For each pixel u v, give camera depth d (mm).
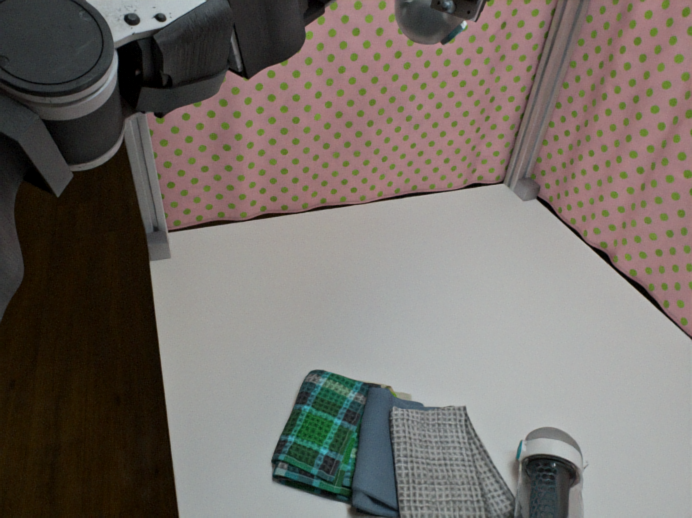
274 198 1066
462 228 1090
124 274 2008
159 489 1383
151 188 903
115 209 2326
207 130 930
